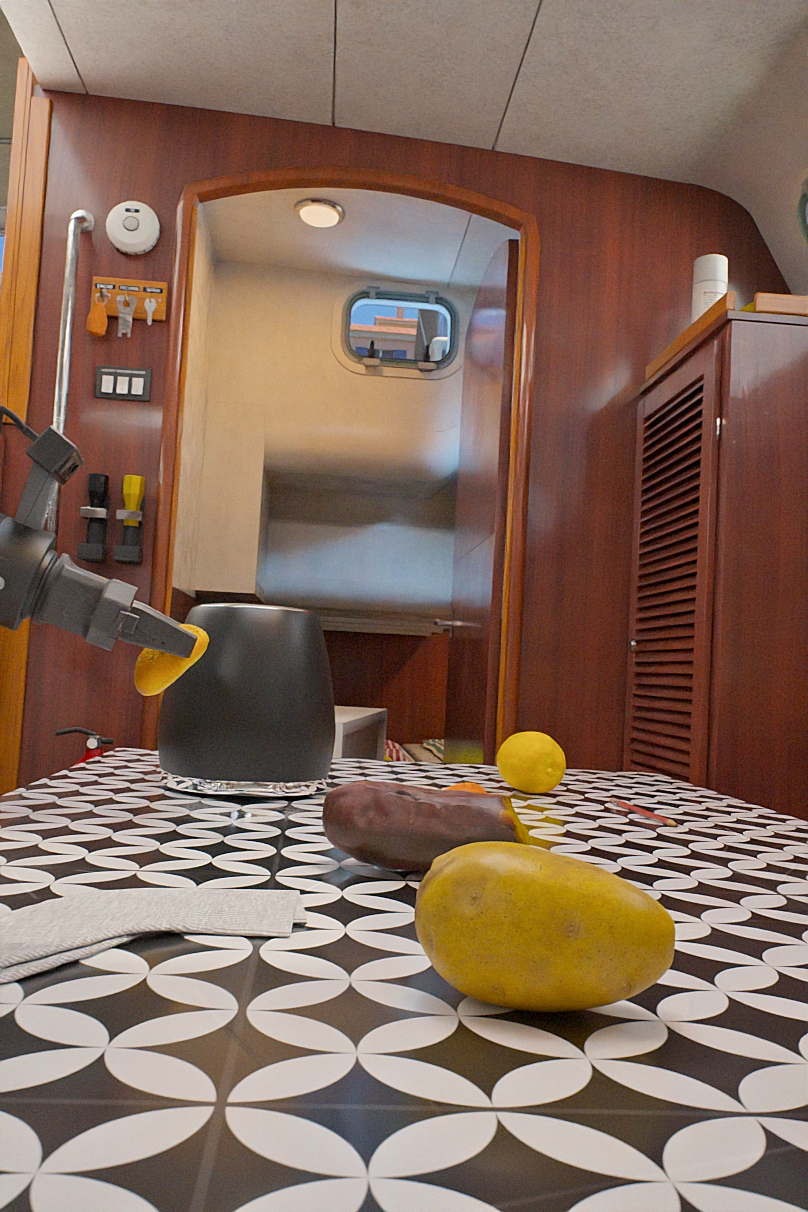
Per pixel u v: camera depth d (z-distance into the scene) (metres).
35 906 0.515
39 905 0.518
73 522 2.038
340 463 2.925
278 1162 0.280
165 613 2.037
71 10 1.815
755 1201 0.273
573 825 0.952
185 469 2.542
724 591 1.654
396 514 3.363
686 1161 0.294
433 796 0.677
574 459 2.129
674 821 1.017
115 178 2.083
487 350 2.409
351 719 2.035
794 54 1.720
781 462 1.674
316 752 1.033
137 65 1.970
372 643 5.474
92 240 2.072
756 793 1.640
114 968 0.445
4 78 3.902
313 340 2.908
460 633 2.595
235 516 2.862
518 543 2.094
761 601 1.658
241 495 2.867
